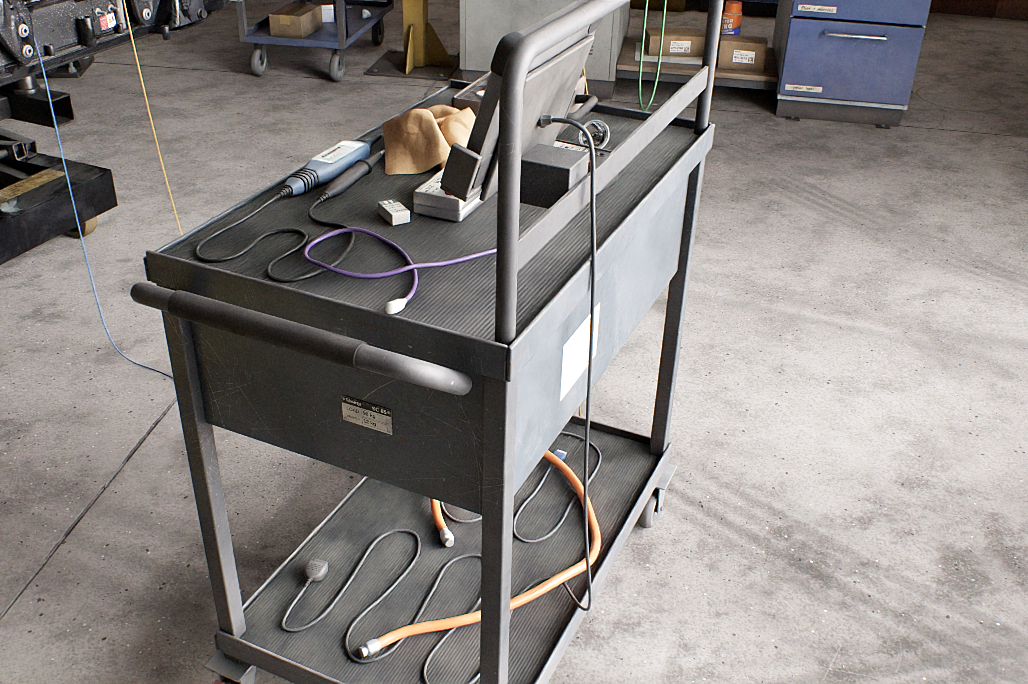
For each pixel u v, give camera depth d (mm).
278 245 1280
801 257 3207
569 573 1692
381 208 1353
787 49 4169
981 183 3786
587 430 1358
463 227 1338
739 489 2220
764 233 3353
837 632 1871
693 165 1606
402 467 1248
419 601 1662
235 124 4134
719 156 3948
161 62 4863
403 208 1343
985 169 3912
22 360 2592
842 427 2427
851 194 3658
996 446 2375
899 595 1955
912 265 3180
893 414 2478
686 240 1759
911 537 2098
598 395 2520
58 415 2393
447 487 1231
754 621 1891
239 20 4539
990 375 2640
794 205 3559
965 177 3834
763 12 5920
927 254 3250
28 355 2613
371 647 1549
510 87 930
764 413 2470
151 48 5067
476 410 1151
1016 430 2432
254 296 1184
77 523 2084
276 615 1628
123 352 2637
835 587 1970
